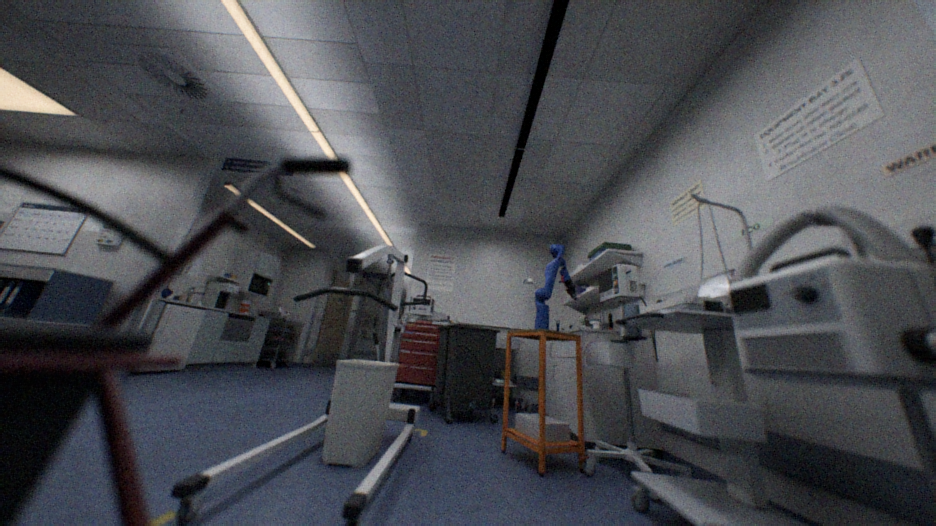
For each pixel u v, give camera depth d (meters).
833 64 1.200
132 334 0.374
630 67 1.924
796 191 1.294
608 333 2.201
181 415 1.953
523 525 1.067
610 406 2.043
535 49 1.873
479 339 2.778
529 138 2.632
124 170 3.397
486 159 2.971
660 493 1.126
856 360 0.595
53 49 2.227
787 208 1.324
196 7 1.832
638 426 2.004
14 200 3.263
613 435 1.986
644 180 2.493
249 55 2.113
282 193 0.496
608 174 3.001
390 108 2.454
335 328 7.057
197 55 2.155
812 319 0.676
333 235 5.537
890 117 1.016
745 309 0.839
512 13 1.692
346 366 1.521
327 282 6.595
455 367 2.628
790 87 1.362
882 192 1.018
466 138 2.705
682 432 1.781
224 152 3.299
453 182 3.422
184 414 1.982
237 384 3.305
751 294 0.826
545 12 1.670
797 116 1.316
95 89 2.578
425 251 4.494
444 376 2.840
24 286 2.490
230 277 4.832
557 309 4.212
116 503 0.370
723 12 1.587
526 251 4.500
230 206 0.492
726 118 1.707
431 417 2.656
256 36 1.919
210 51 2.113
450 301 4.244
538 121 2.431
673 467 1.543
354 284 7.920
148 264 3.012
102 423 0.400
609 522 1.150
